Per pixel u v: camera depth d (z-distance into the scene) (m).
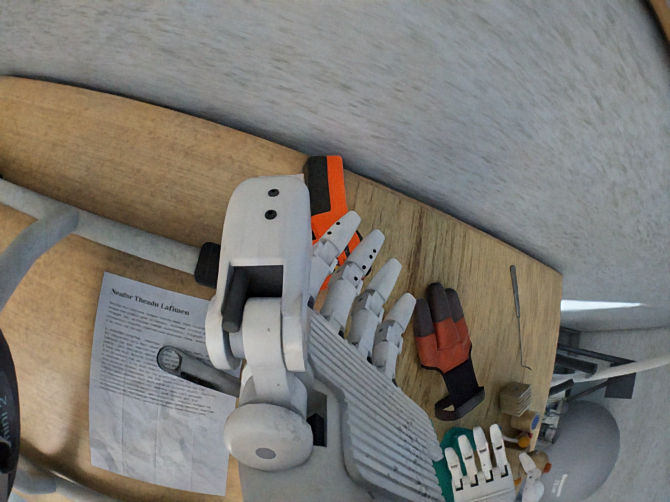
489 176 0.375
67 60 0.243
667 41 0.076
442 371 0.395
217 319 0.051
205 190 0.343
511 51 0.186
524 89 0.219
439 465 0.366
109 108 0.302
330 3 0.189
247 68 0.277
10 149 0.229
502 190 0.398
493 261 0.512
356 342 0.144
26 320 0.224
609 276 0.596
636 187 0.264
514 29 0.165
